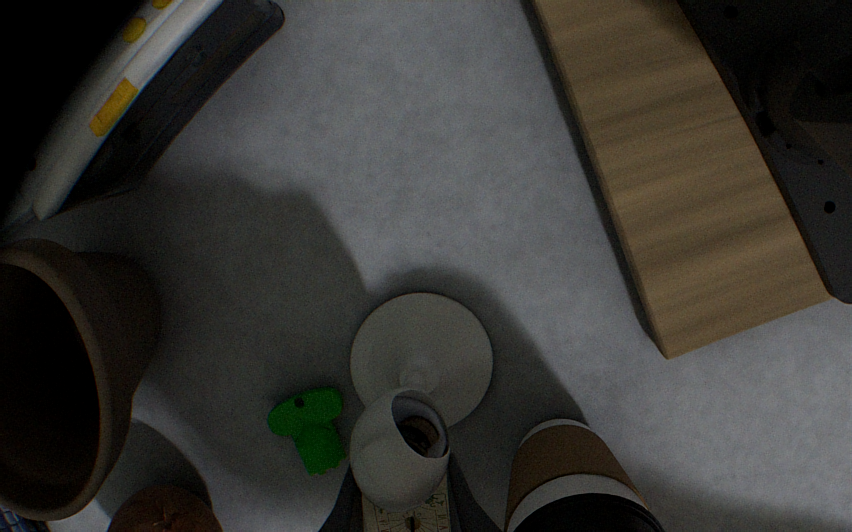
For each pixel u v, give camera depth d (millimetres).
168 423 256
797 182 255
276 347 256
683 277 277
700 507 369
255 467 284
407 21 198
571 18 204
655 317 284
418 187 240
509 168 247
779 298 294
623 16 208
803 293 295
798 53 192
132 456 256
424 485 193
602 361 307
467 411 295
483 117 232
